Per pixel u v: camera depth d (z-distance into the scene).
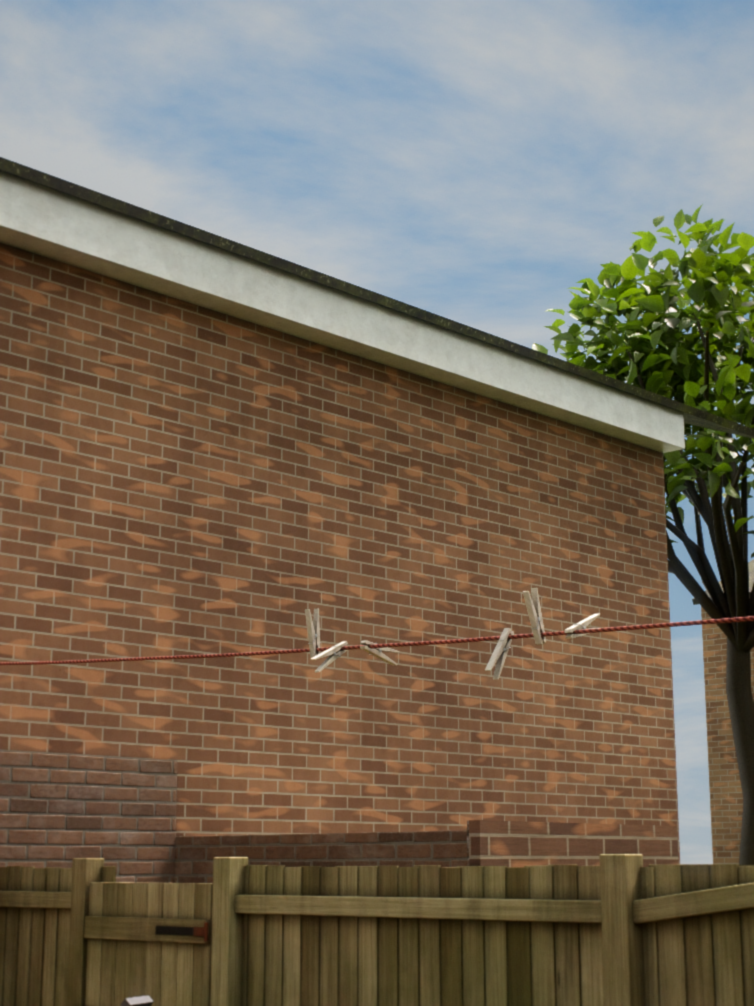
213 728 8.884
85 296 8.702
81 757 8.205
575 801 11.133
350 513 9.945
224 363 9.370
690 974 4.900
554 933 5.271
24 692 8.034
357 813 9.587
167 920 6.473
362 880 5.899
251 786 9.018
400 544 10.235
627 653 11.858
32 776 7.976
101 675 8.391
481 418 11.035
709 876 4.907
